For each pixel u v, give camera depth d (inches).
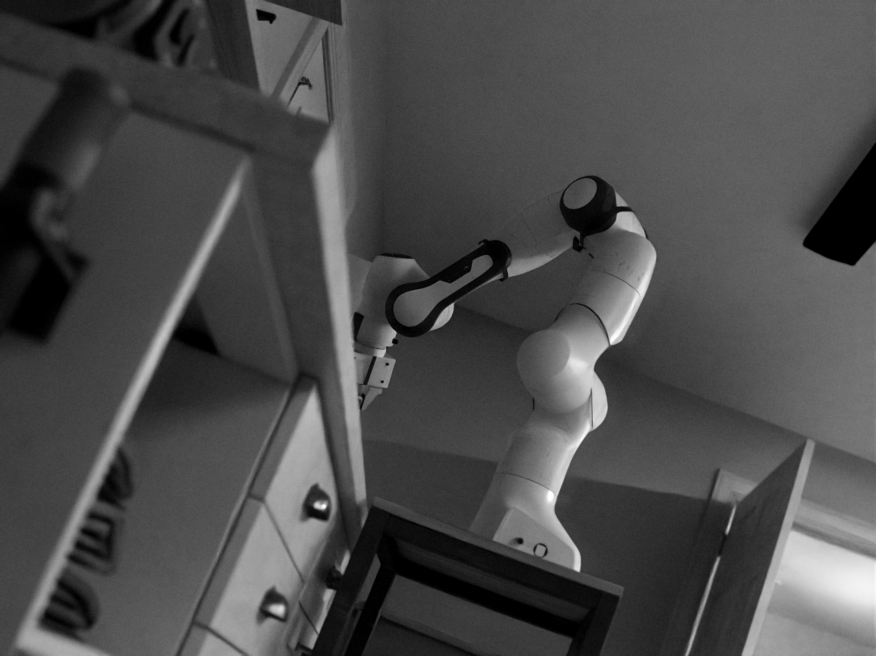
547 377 75.56
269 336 41.95
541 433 76.74
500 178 160.95
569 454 77.28
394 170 170.42
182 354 46.84
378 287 90.82
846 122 120.50
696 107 128.96
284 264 36.94
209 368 46.70
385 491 196.05
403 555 81.11
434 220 180.65
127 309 28.59
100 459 27.31
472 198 169.40
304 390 47.02
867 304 153.37
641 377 205.07
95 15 34.65
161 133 30.29
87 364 28.06
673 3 114.37
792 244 147.30
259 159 30.60
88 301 28.61
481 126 150.30
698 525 196.53
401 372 203.26
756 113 125.56
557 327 78.03
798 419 197.48
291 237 34.69
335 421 52.37
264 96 32.27
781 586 302.27
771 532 162.21
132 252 29.11
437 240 186.85
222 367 46.74
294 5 80.56
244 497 45.54
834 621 317.05
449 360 204.42
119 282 28.82
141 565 43.88
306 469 52.33
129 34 36.14
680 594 191.53
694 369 195.00
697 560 193.74
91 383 27.90
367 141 152.46
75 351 28.15
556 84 135.39
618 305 79.53
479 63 137.32
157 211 29.53
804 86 117.99
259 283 37.20
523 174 157.58
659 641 189.53
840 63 112.36
